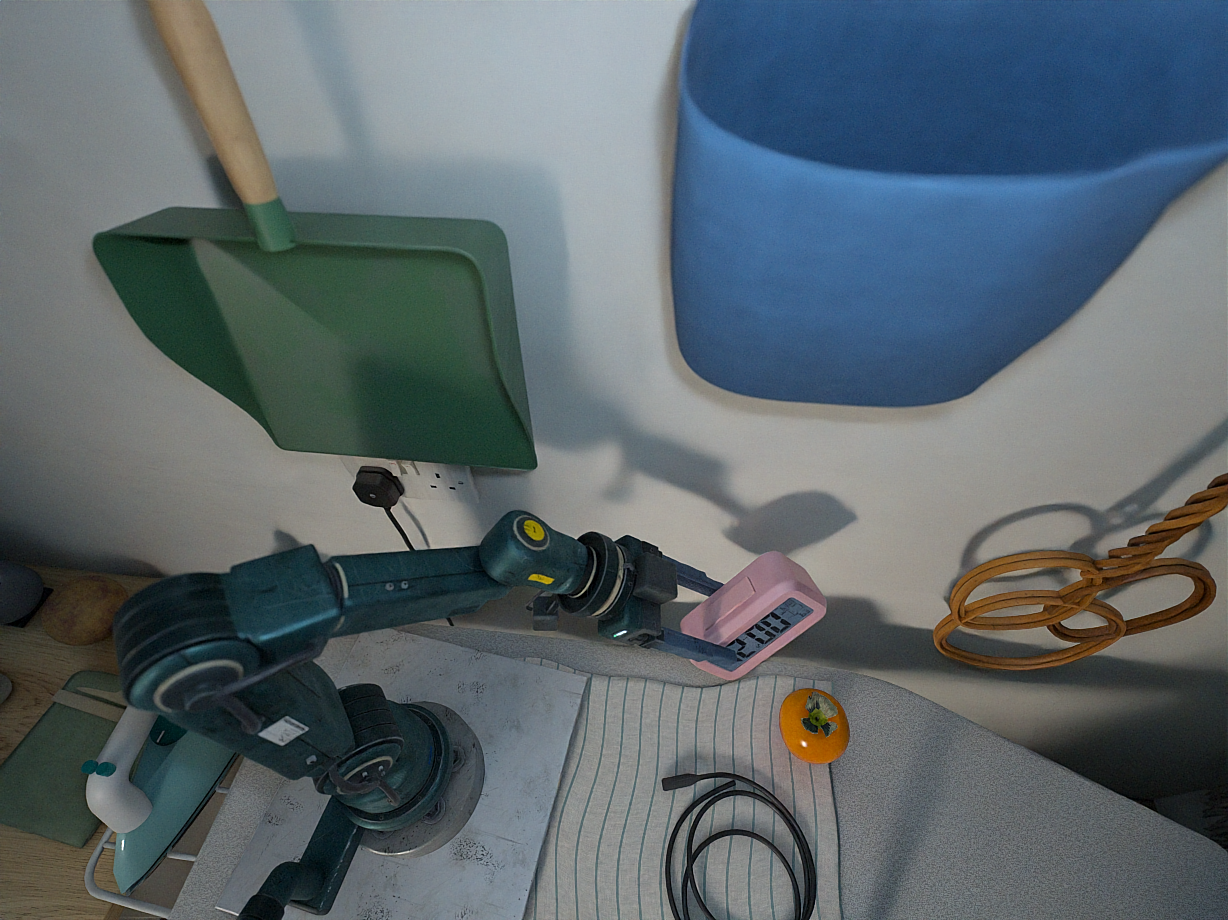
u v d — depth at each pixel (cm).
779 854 60.9
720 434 54.1
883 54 26.1
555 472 62.1
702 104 26.7
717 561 73.0
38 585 94.5
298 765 40.5
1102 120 25.7
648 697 71.7
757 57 26.0
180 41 24.8
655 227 38.6
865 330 25.7
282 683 34.7
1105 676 86.0
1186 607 54.8
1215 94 21.1
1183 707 91.8
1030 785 65.0
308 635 32.5
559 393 52.4
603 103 33.0
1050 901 58.5
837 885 59.6
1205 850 60.9
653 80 31.8
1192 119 22.1
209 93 26.3
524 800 63.9
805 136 30.6
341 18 31.3
